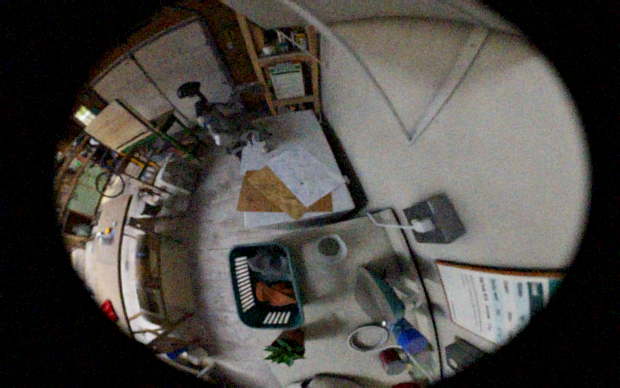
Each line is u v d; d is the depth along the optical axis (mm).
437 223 199
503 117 93
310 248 436
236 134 562
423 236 238
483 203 148
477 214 160
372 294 216
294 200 580
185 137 2196
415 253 344
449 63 121
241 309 253
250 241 446
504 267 100
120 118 637
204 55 1209
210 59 1310
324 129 1235
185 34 771
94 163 903
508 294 70
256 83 672
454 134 175
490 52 61
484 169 140
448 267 205
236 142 860
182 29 678
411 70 194
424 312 240
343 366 179
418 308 270
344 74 469
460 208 193
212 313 773
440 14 61
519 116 73
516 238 93
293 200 581
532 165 74
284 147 751
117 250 451
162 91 1405
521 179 90
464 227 185
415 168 295
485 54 68
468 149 159
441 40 105
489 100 100
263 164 691
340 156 955
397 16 129
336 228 471
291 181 628
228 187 1551
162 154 1423
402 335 166
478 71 92
